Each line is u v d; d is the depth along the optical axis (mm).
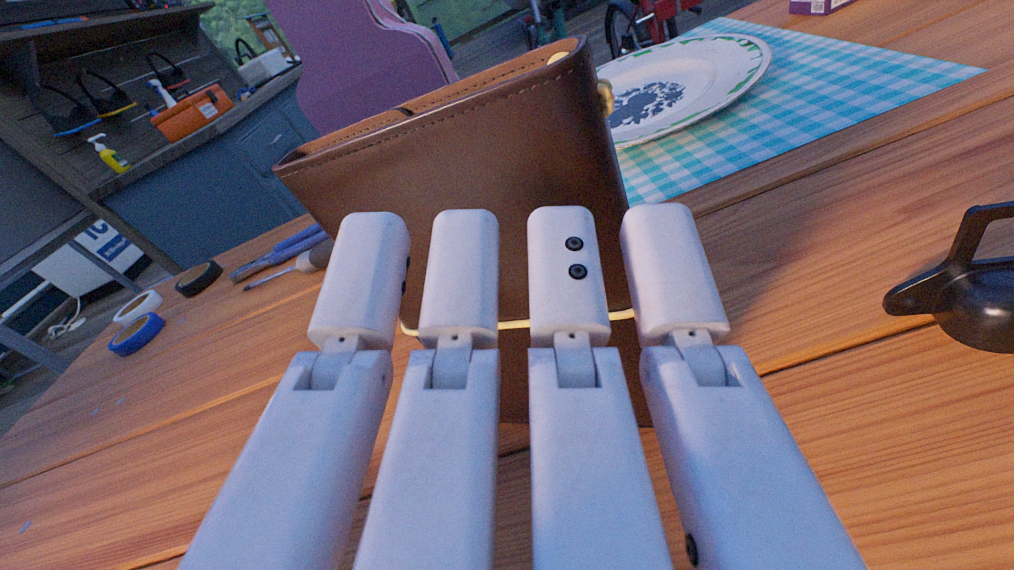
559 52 105
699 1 1691
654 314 68
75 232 1740
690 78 440
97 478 360
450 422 55
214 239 1740
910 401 163
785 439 51
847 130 292
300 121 2062
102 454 387
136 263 4163
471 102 100
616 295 136
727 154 328
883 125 281
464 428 54
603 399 56
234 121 1545
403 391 60
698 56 448
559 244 76
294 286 487
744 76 364
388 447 53
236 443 317
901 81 306
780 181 285
